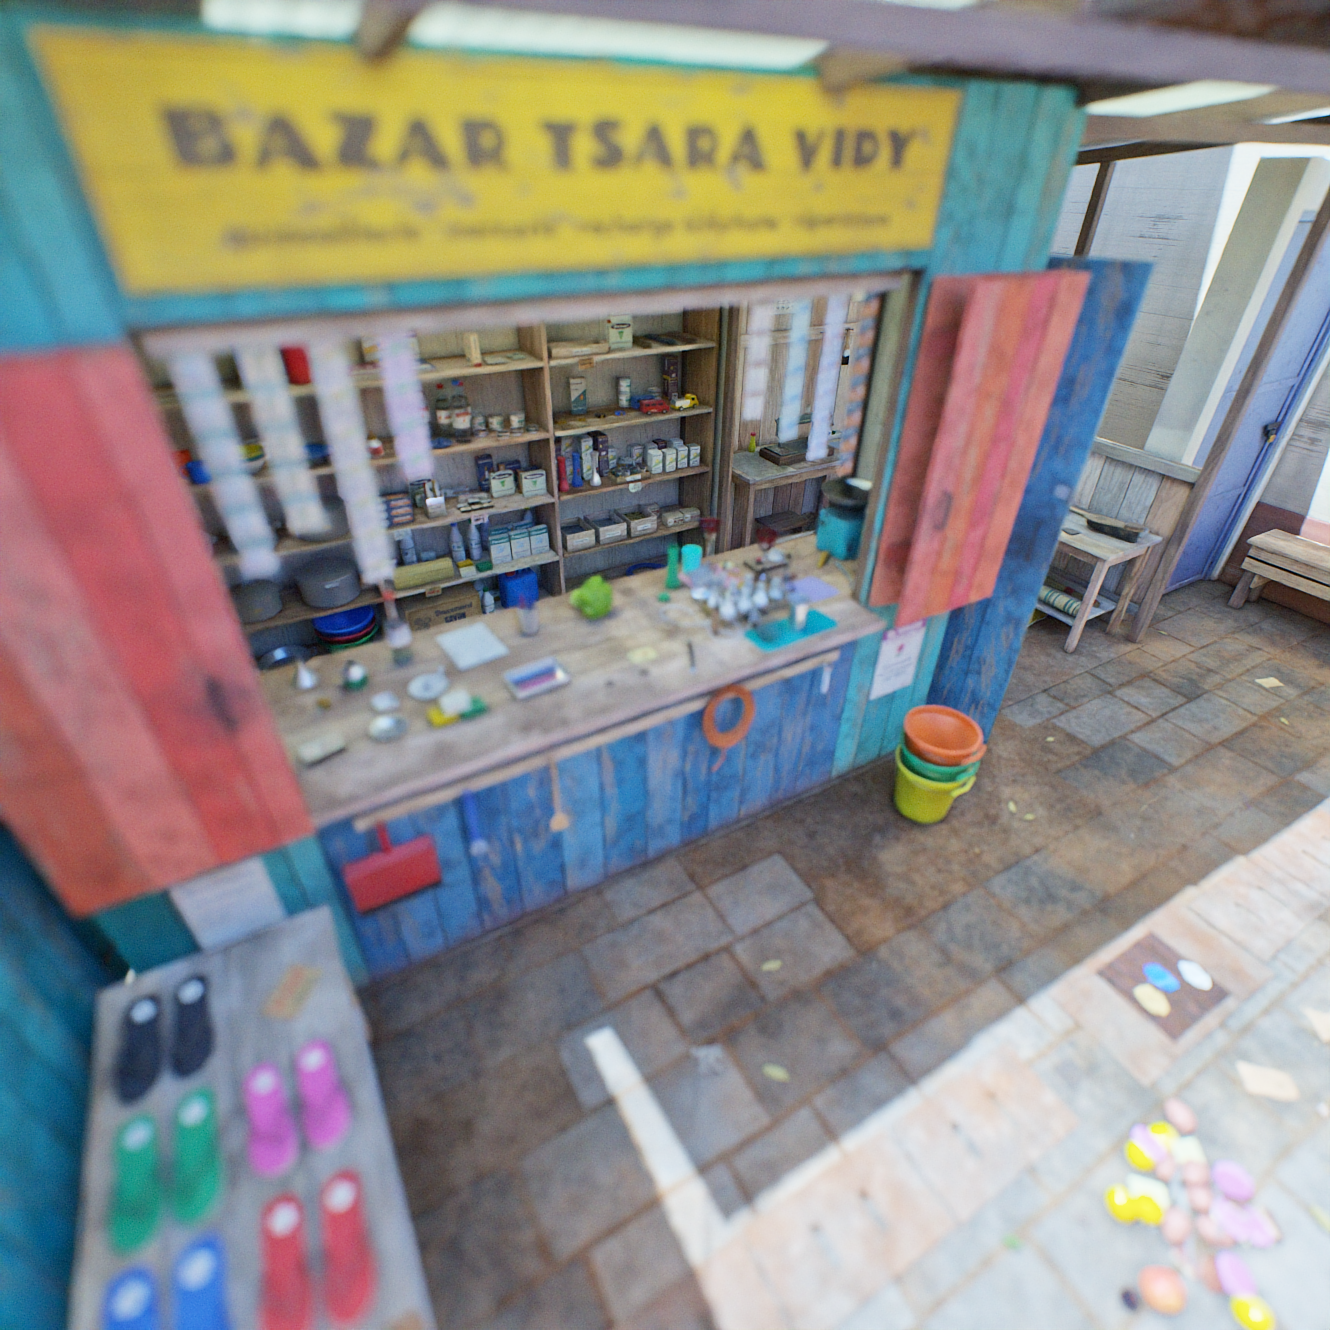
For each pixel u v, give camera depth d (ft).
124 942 6.062
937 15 3.416
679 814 9.043
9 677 4.137
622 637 8.153
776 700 8.854
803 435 15.835
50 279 3.839
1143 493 12.762
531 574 13.308
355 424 5.259
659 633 8.226
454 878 7.630
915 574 7.947
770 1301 5.655
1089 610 12.702
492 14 2.601
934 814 9.639
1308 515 13.947
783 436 7.285
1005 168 6.560
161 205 3.869
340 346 4.962
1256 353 10.661
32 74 3.456
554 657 7.817
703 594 8.904
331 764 6.416
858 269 6.320
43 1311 4.297
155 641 4.424
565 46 4.843
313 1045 5.298
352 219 4.312
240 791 5.214
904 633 9.490
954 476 7.434
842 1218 6.101
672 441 13.764
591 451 12.632
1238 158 13.391
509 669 7.628
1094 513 13.438
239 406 10.354
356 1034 5.418
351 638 11.896
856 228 6.043
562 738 6.836
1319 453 13.545
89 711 4.438
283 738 6.700
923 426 7.506
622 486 12.918
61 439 3.715
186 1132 4.822
